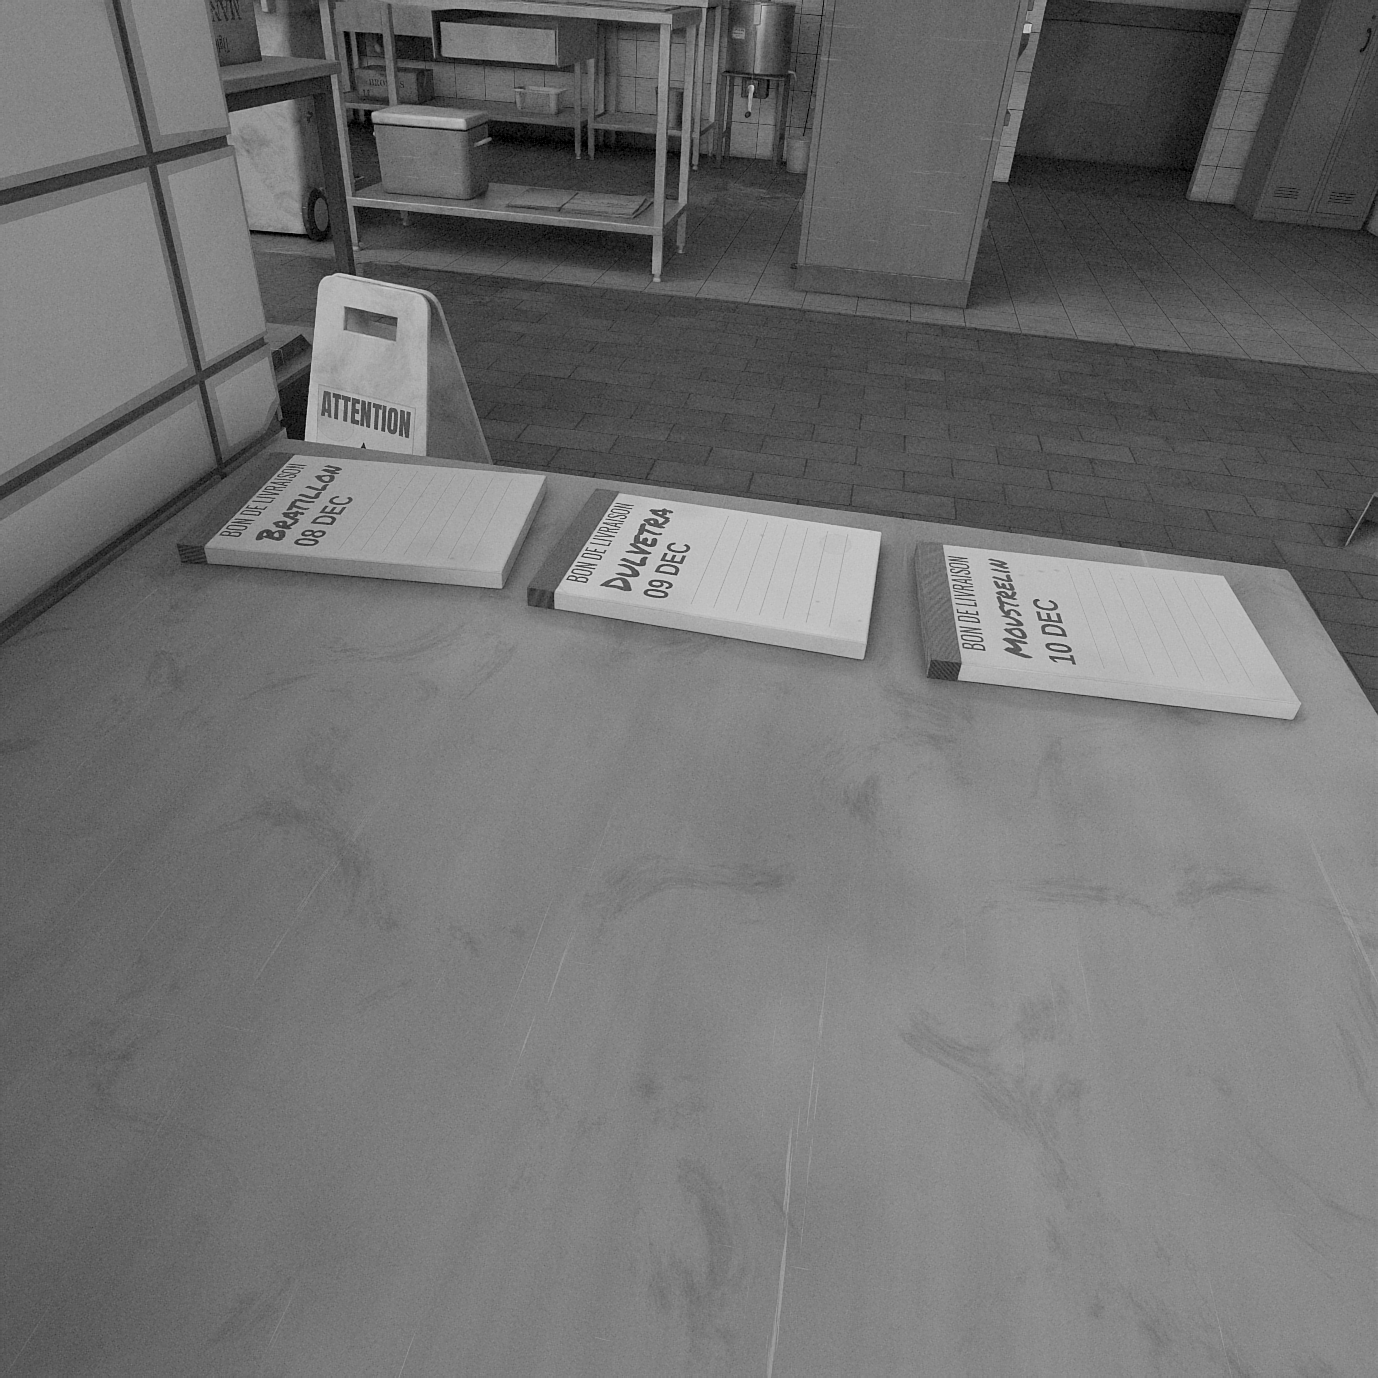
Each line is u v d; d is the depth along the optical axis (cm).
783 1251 22.8
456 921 30.0
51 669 38.8
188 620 42.1
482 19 392.3
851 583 45.9
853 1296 22.1
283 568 45.7
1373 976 30.2
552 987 28.3
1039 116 715.2
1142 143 713.2
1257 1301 22.5
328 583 45.1
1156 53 681.9
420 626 42.7
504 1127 24.9
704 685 40.4
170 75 45.3
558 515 51.7
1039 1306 22.2
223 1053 26.1
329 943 29.1
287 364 239.9
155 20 43.8
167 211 46.6
